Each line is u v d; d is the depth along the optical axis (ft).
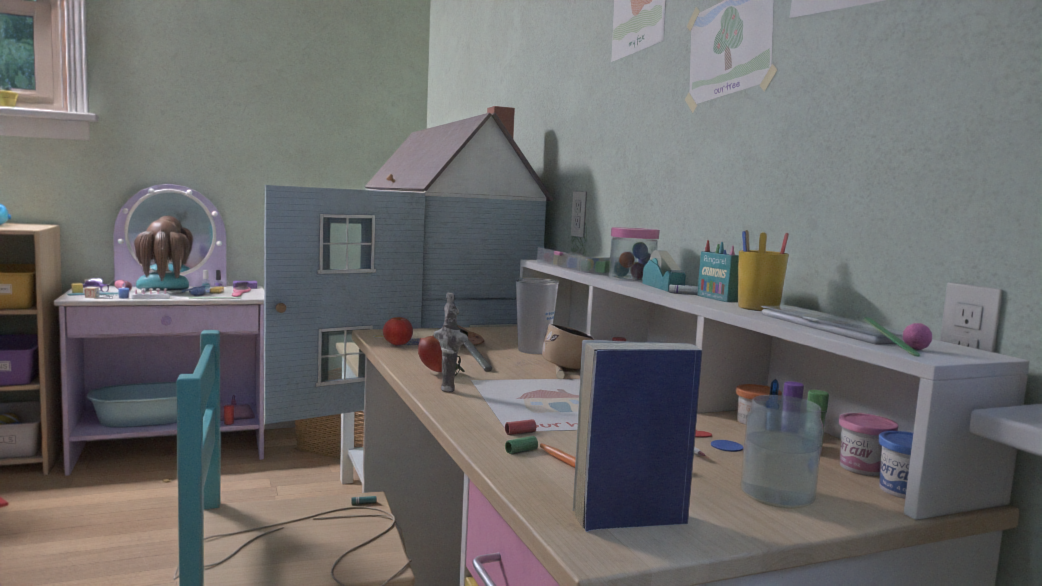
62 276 9.211
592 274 4.960
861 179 3.435
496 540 2.908
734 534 2.366
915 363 2.542
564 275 5.127
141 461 8.962
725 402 3.775
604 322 4.805
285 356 5.474
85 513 7.510
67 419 8.348
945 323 3.019
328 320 5.632
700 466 2.967
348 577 3.878
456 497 5.900
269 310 5.358
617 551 2.212
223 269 9.750
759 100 4.081
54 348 8.751
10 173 8.860
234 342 9.942
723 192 4.376
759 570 2.265
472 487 3.183
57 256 8.936
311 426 9.442
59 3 8.898
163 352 9.635
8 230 7.942
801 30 3.785
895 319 3.266
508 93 7.619
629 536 2.315
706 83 4.521
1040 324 2.689
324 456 9.425
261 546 4.165
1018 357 2.763
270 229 5.283
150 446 9.479
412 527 5.796
